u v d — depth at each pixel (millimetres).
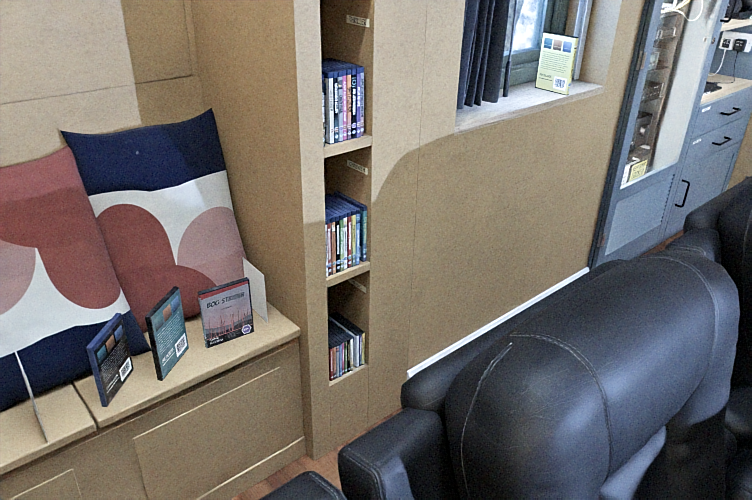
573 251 2547
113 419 1390
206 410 1586
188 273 1639
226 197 1712
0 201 1378
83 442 1382
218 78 1610
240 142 1626
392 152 1615
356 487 731
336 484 1831
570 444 691
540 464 683
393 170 1643
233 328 1617
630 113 2336
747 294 1267
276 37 1344
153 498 1581
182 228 1624
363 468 718
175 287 1503
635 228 2816
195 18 1606
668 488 984
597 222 2588
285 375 1741
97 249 1505
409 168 1683
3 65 1376
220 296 1552
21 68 1401
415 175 1710
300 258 1569
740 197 1278
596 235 2612
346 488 753
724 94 2946
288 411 1809
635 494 900
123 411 1400
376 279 1770
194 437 1594
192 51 1650
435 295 2000
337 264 1657
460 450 747
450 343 2177
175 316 1506
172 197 1601
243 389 1646
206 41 1598
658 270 896
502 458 691
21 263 1387
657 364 794
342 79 1431
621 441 770
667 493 974
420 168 1713
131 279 1577
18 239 1387
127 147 1546
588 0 2120
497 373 734
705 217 1302
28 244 1397
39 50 1411
